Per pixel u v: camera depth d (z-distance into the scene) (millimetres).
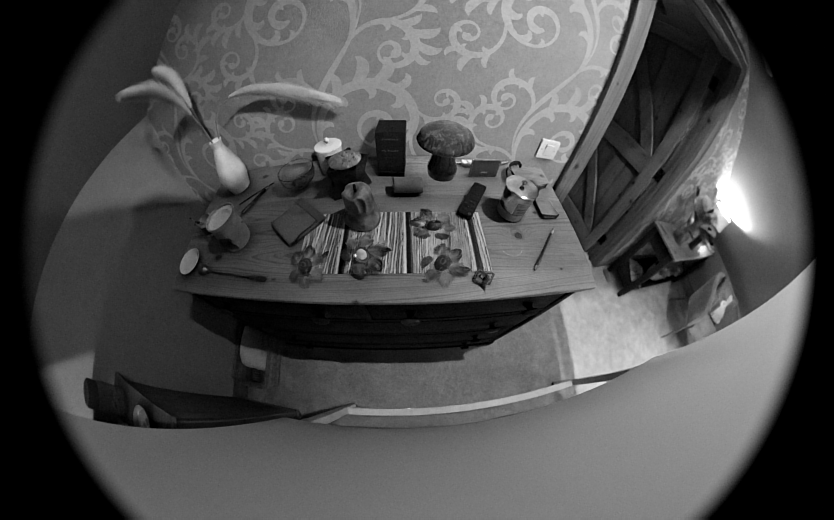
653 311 1372
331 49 423
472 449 265
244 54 359
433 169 639
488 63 477
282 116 573
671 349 1135
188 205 722
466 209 589
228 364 925
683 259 878
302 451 228
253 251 513
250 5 235
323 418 592
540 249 553
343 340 961
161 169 514
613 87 433
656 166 841
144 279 456
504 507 94
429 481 167
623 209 1205
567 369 1180
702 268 1212
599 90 478
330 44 409
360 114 615
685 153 601
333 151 604
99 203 216
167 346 524
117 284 311
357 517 91
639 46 268
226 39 293
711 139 393
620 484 58
